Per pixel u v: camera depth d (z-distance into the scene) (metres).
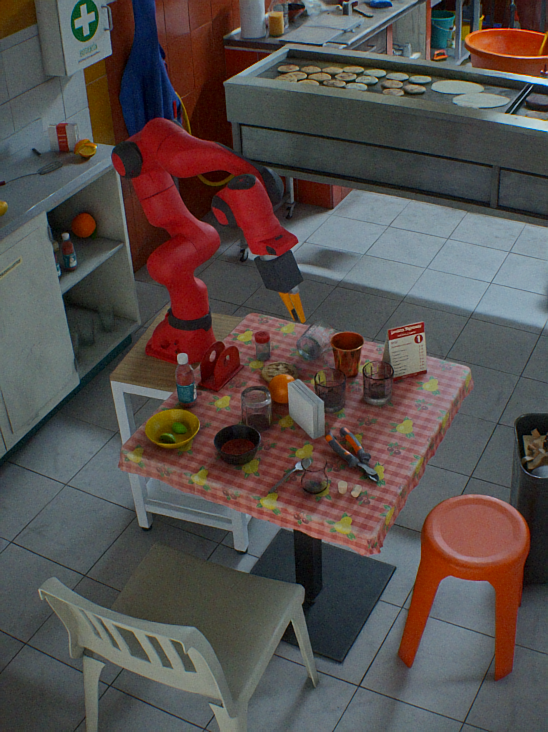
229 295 4.320
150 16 3.887
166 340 2.775
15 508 3.235
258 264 2.227
